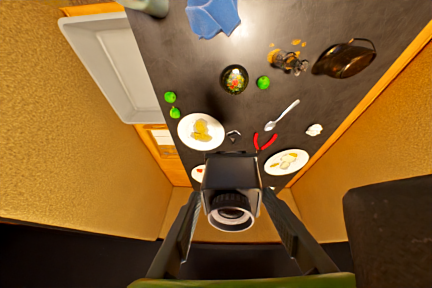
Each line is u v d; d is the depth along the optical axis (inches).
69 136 18.74
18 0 12.60
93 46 19.56
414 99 20.21
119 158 29.85
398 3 9.36
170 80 15.54
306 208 50.54
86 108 21.44
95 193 23.28
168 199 59.62
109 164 26.78
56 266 41.85
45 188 15.80
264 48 12.70
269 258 45.93
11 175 12.77
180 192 64.69
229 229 5.23
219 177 5.58
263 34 11.78
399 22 10.24
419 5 9.31
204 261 45.49
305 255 2.45
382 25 10.51
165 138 39.03
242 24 11.26
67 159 18.49
